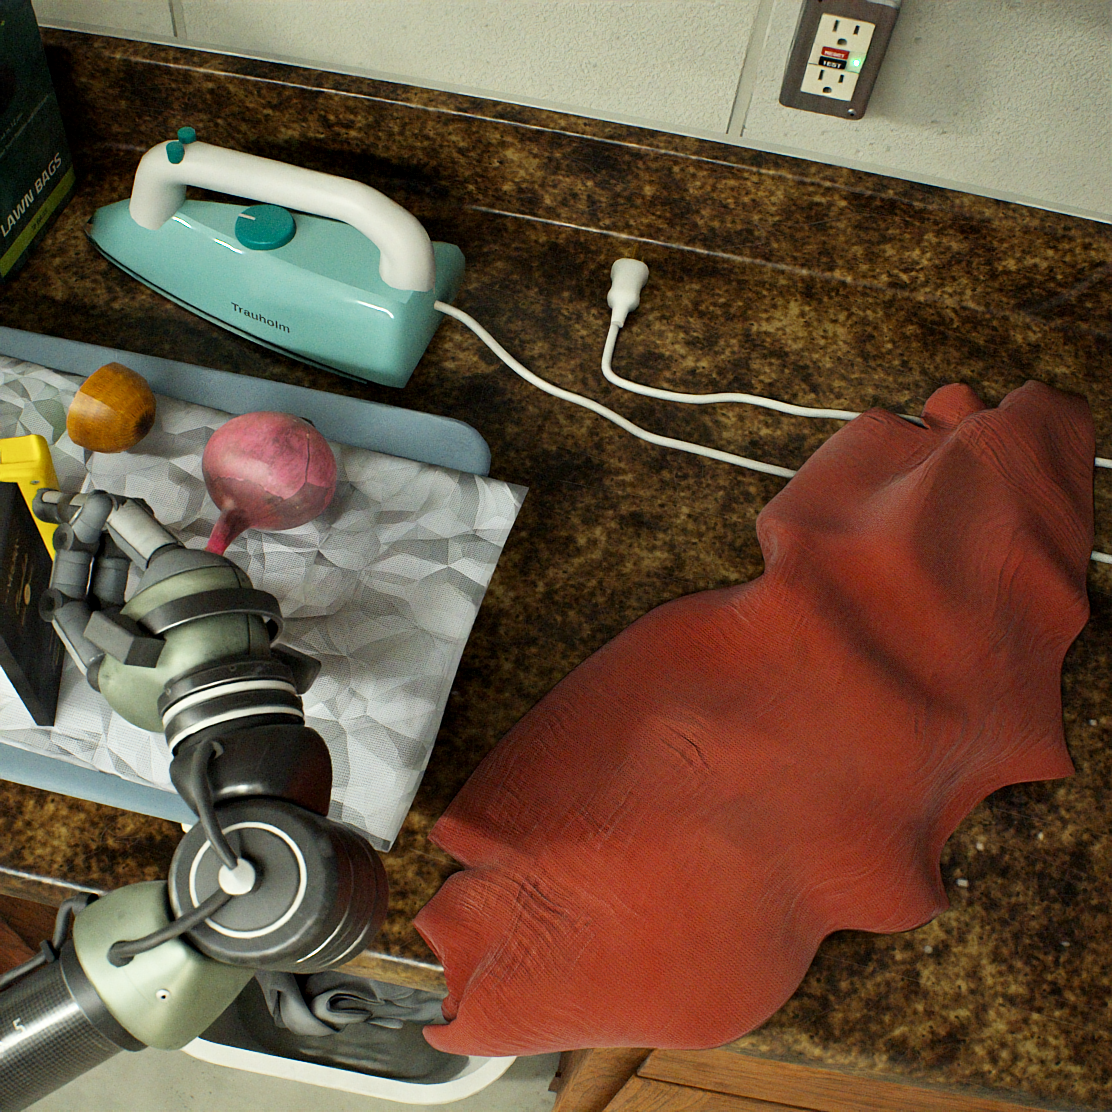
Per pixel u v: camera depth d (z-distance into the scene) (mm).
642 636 918
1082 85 949
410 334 999
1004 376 1096
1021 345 1113
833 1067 847
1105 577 1011
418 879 868
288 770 609
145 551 681
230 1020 1646
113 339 1055
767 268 1133
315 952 593
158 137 1139
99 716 786
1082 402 1080
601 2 972
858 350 1098
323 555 847
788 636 883
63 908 625
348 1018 1509
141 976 581
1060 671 955
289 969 607
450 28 1017
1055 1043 841
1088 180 1021
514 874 832
